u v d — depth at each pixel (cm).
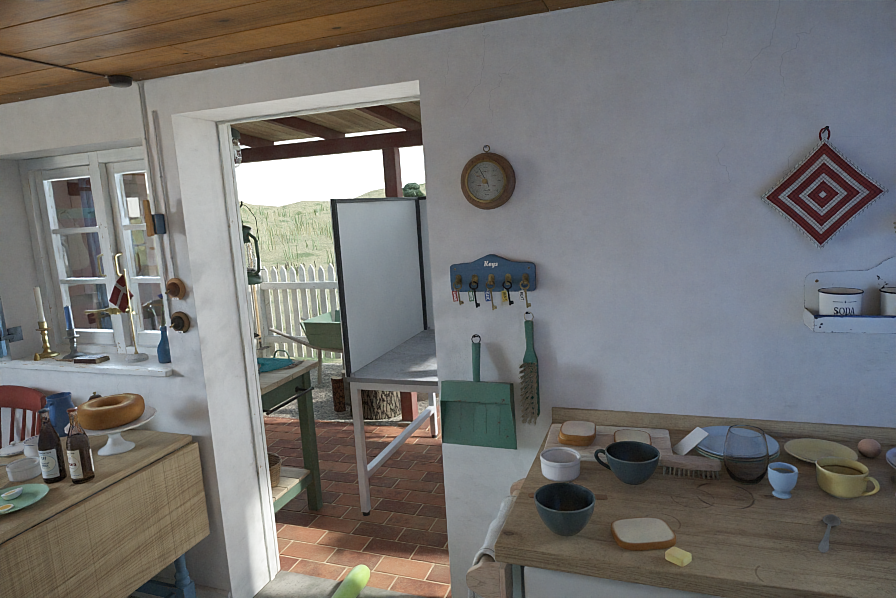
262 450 243.0
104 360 233.4
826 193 136.4
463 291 171.0
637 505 120.7
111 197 237.8
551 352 166.8
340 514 297.6
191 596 217.6
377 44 169.2
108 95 205.6
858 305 132.3
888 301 130.8
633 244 154.5
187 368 213.8
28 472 183.4
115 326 245.1
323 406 463.7
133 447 204.8
